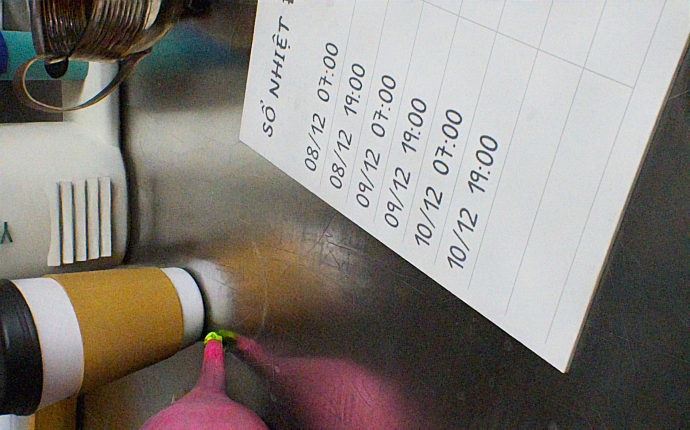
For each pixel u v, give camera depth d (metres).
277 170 0.416
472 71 0.313
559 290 0.298
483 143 0.314
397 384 0.372
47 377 0.424
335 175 0.380
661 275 0.272
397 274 0.362
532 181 0.300
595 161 0.280
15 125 0.526
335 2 0.364
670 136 0.263
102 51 0.411
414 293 0.356
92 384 0.447
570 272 0.293
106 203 0.520
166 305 0.466
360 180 0.368
